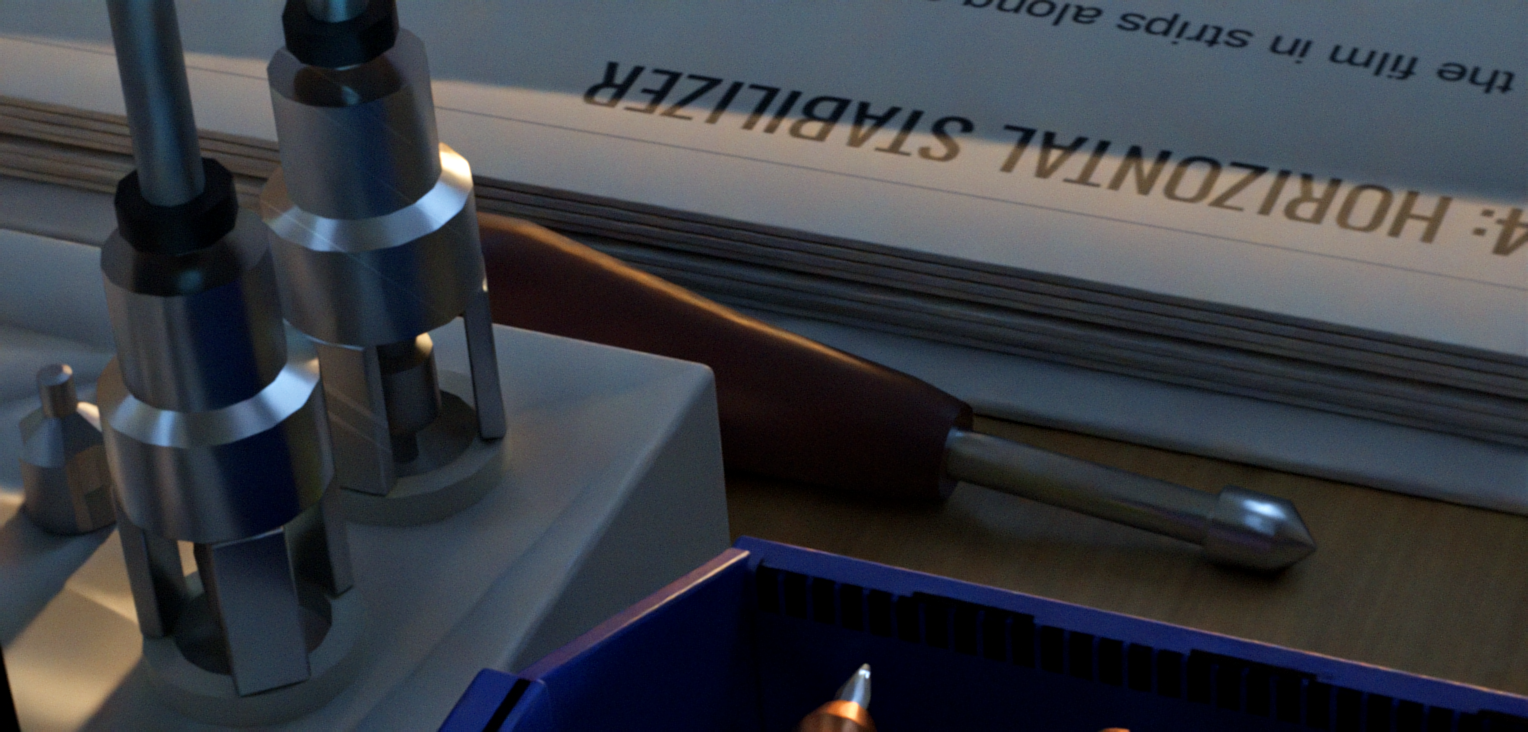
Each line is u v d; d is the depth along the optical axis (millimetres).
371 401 453
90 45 575
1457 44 550
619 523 464
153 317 411
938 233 524
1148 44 555
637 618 401
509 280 511
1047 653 414
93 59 572
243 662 432
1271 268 513
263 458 419
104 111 561
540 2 575
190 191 409
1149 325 514
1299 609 490
